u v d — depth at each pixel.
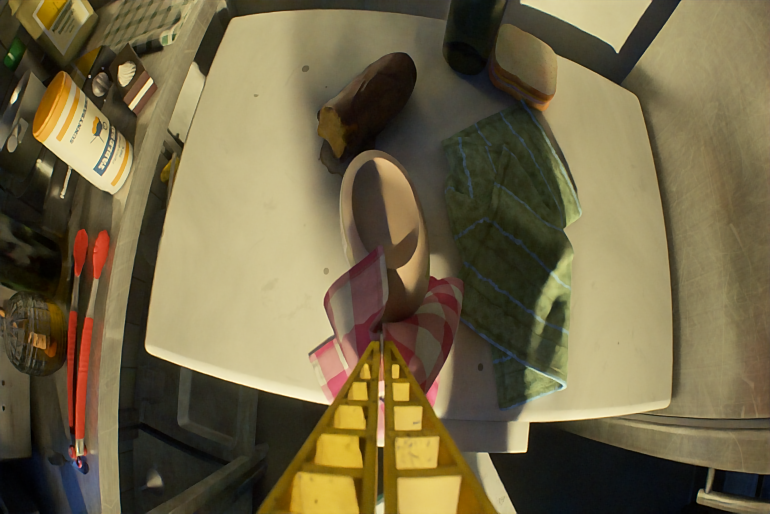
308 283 0.357
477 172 0.352
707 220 0.281
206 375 0.953
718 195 0.253
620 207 0.380
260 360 0.340
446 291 0.278
